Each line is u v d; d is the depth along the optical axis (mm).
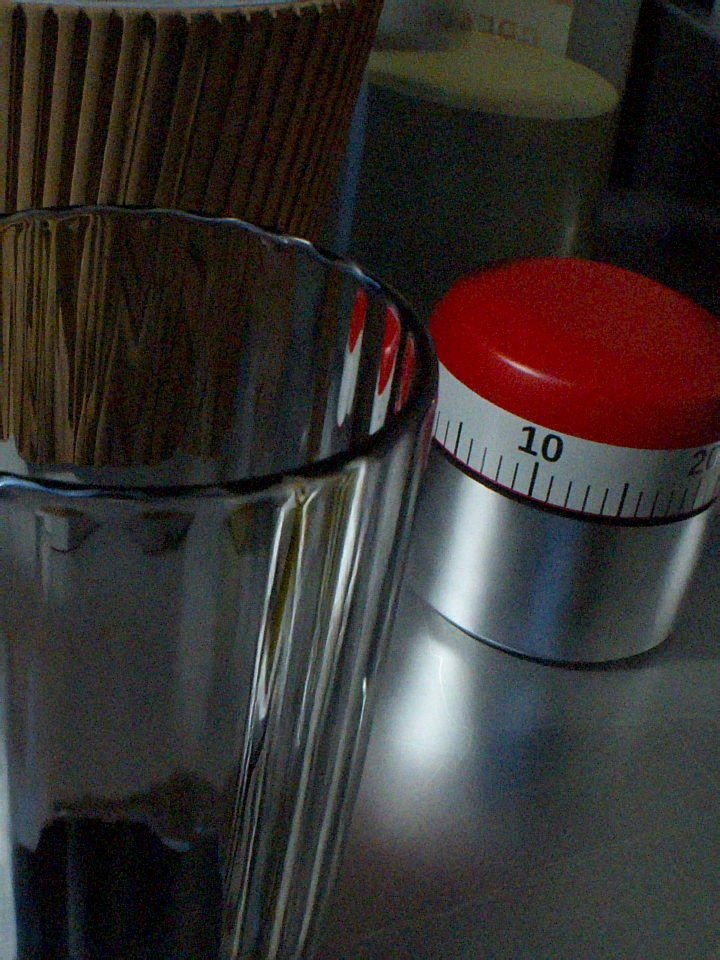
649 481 239
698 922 225
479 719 258
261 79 225
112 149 229
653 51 428
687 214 427
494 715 259
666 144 432
